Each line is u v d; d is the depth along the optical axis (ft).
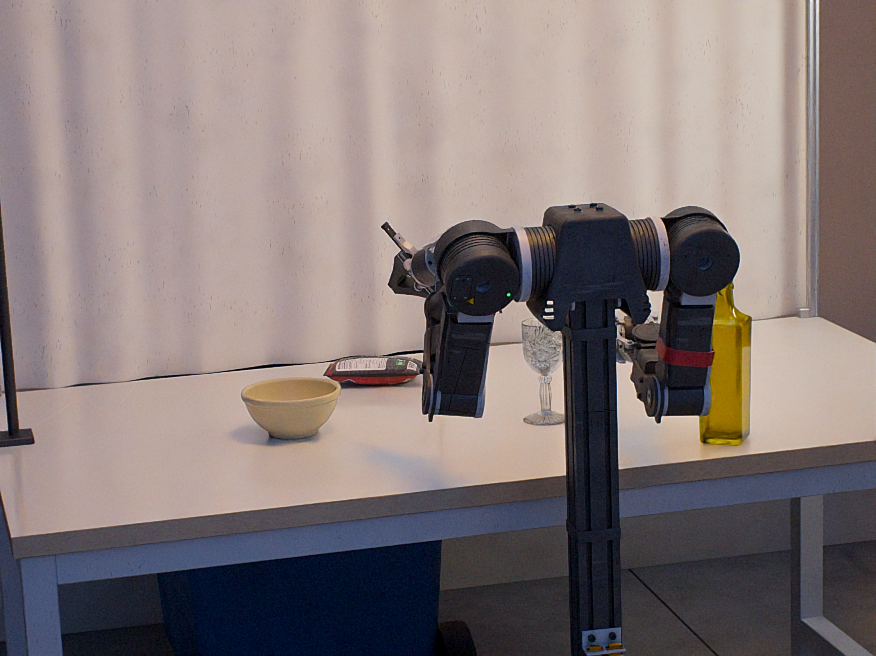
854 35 16.915
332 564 13.941
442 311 9.910
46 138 12.470
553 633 16.052
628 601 16.656
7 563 12.684
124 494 10.598
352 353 13.258
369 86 12.878
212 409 12.130
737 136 13.546
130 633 16.391
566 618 16.348
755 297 13.778
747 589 16.814
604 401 9.899
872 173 17.186
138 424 11.875
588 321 9.775
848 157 17.111
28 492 10.693
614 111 13.296
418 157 13.065
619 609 10.093
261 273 12.992
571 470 10.003
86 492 10.655
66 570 10.132
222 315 12.944
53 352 12.701
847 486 11.071
